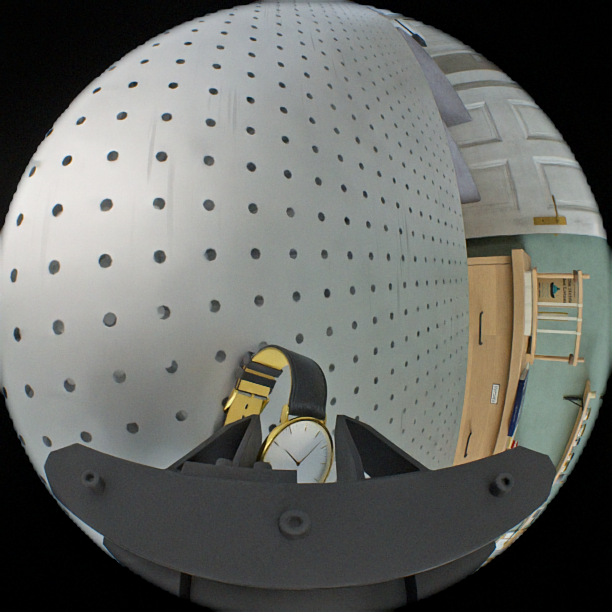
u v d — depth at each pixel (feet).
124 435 0.324
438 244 0.973
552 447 3.279
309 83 0.531
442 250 1.000
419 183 0.879
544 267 3.528
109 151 0.288
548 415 3.510
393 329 0.758
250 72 0.427
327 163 0.575
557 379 3.409
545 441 3.472
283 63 0.476
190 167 0.380
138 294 0.345
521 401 2.340
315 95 0.545
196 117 0.372
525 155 2.891
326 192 0.574
